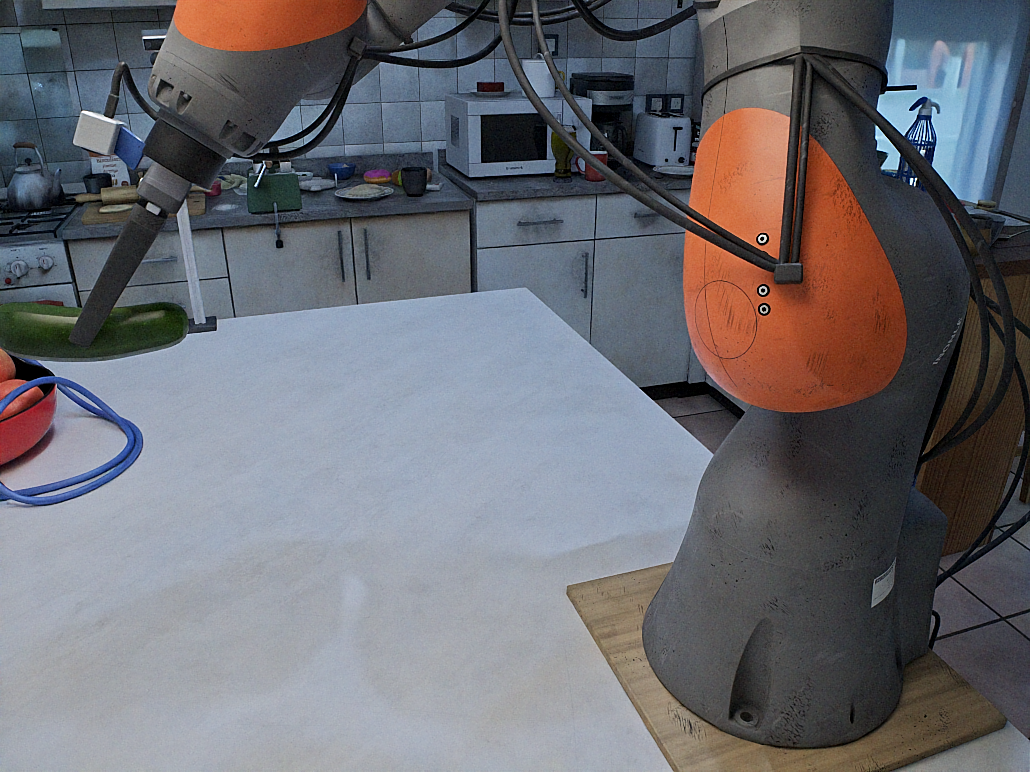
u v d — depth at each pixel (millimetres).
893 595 682
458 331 1547
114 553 901
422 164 3095
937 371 592
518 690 721
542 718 691
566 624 801
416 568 882
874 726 655
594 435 1164
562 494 1020
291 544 921
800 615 622
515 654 762
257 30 557
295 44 575
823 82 501
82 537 928
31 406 1047
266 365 1395
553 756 655
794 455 629
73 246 2314
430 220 2617
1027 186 4695
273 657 756
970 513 2282
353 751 658
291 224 2486
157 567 879
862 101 479
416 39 2916
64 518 963
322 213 2473
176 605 822
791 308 497
